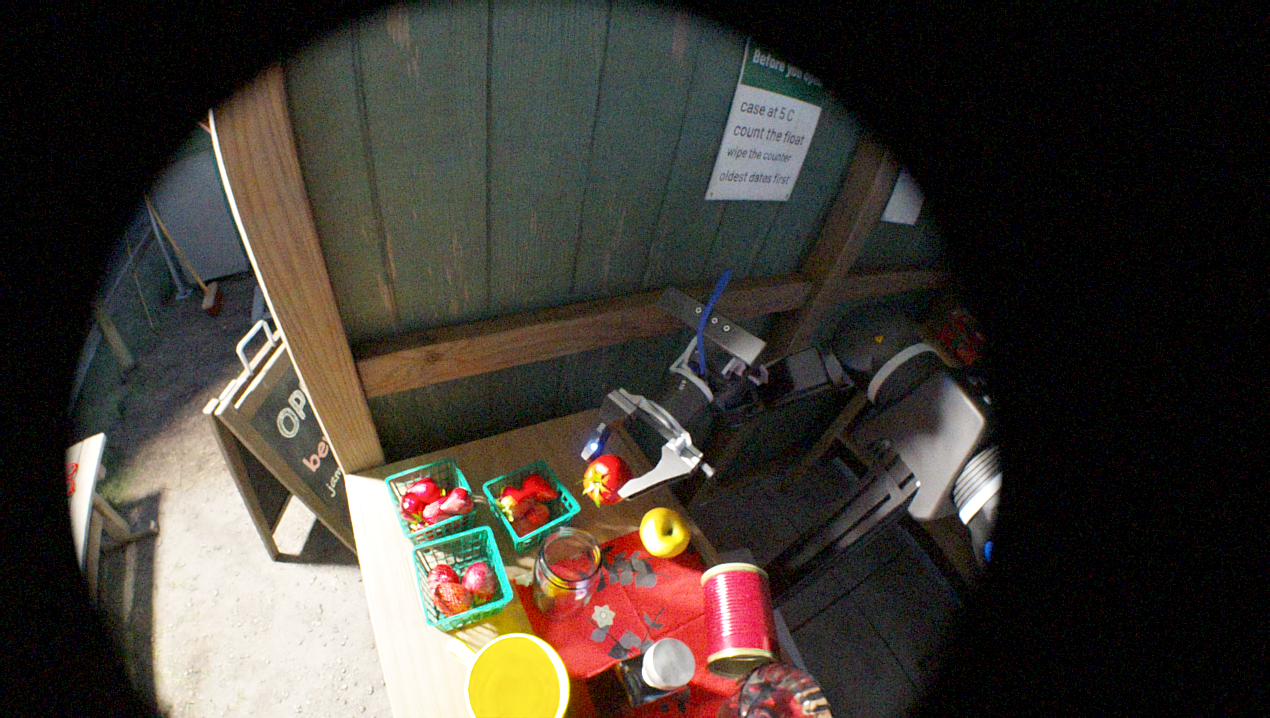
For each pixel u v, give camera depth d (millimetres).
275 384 989
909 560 1615
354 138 389
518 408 812
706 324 399
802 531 1690
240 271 2732
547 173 500
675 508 653
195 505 1566
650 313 700
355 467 647
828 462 1946
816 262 809
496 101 415
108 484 1576
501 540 594
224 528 1515
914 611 1457
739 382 520
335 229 449
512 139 453
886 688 1261
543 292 635
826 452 1925
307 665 1234
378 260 497
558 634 513
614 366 839
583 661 493
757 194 643
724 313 782
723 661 488
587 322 657
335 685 1207
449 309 592
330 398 535
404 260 512
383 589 535
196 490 1612
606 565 579
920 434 415
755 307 808
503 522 565
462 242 526
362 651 1282
